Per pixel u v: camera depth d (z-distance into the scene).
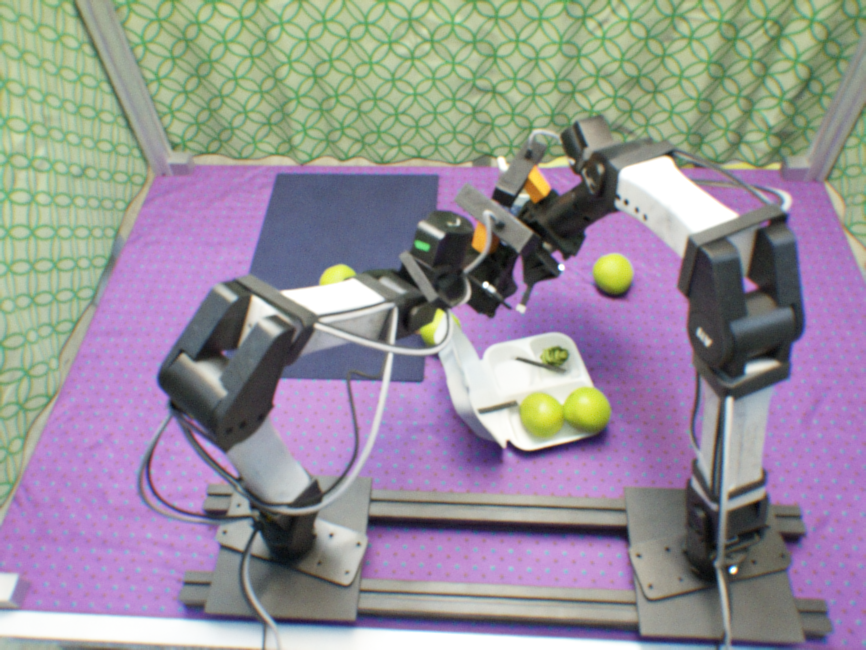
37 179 1.133
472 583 0.924
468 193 0.902
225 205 1.443
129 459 1.099
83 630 0.949
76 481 1.079
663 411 1.114
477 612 0.902
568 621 0.901
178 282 1.319
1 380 1.063
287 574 0.934
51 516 1.046
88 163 1.292
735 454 0.760
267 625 0.943
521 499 0.992
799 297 0.677
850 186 1.353
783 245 0.662
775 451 1.065
